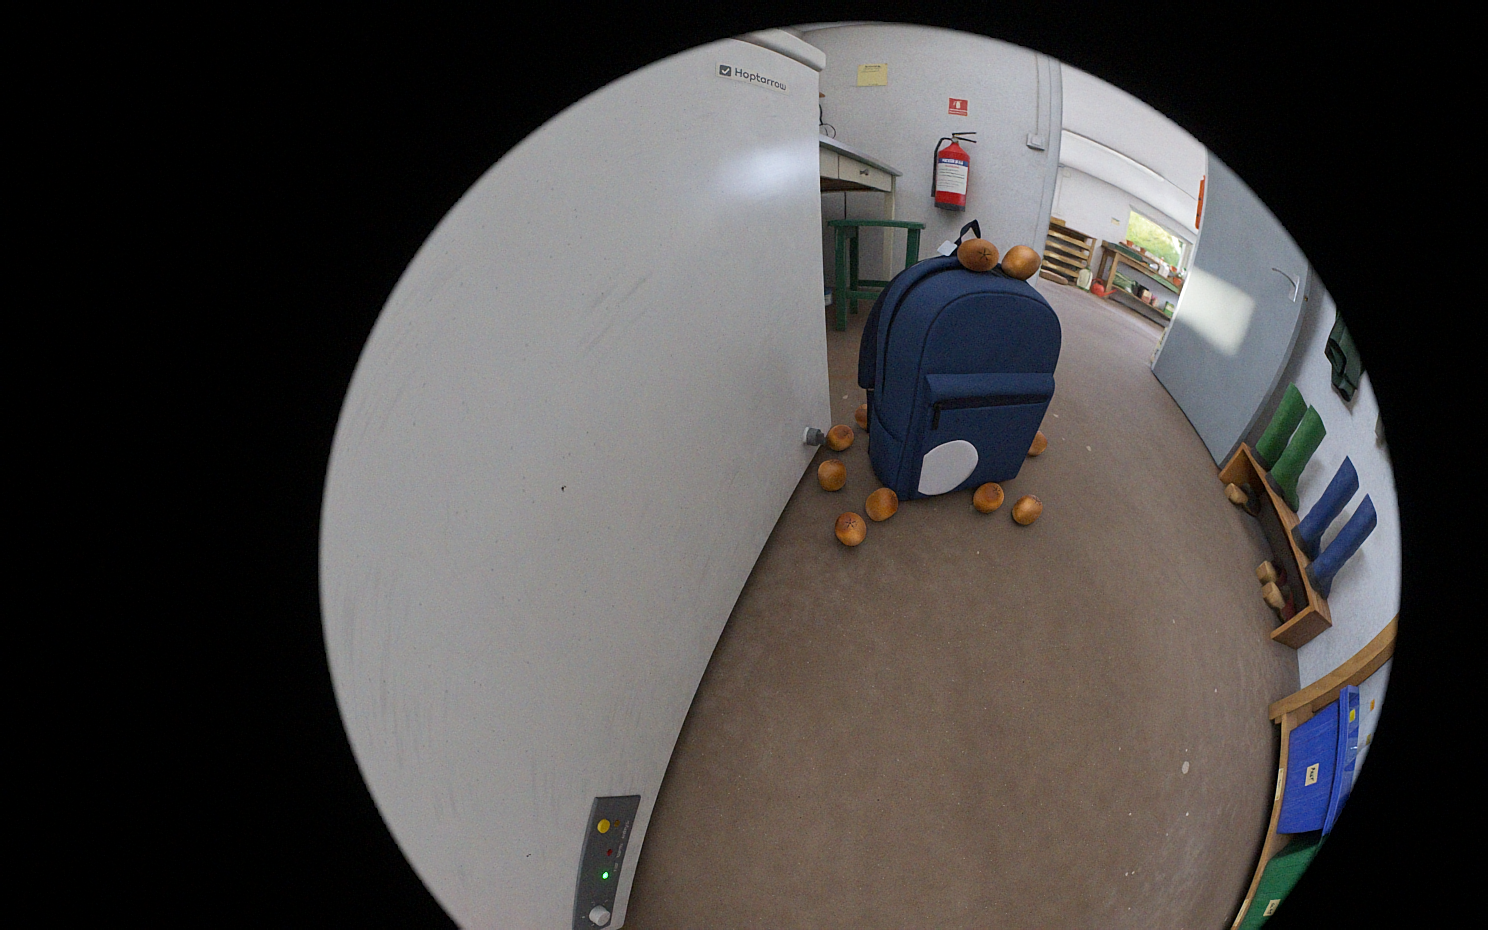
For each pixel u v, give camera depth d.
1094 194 1.778
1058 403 0.885
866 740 0.424
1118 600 0.530
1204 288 0.585
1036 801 0.364
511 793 0.111
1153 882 0.228
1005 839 0.338
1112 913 0.218
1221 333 0.603
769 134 0.132
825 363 0.547
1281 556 0.556
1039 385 0.441
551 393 0.130
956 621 0.516
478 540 0.105
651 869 0.291
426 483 0.059
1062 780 0.376
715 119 0.072
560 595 0.180
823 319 0.473
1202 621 0.495
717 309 0.246
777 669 0.475
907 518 0.621
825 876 0.318
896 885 0.310
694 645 0.385
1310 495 0.368
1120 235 2.172
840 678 0.470
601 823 0.206
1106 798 0.348
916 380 0.413
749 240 0.230
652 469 0.250
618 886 0.211
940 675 0.472
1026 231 0.968
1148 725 0.401
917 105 0.432
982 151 0.627
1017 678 0.465
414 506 0.053
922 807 0.373
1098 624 0.507
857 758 0.411
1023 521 0.592
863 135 0.668
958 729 0.430
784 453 0.507
